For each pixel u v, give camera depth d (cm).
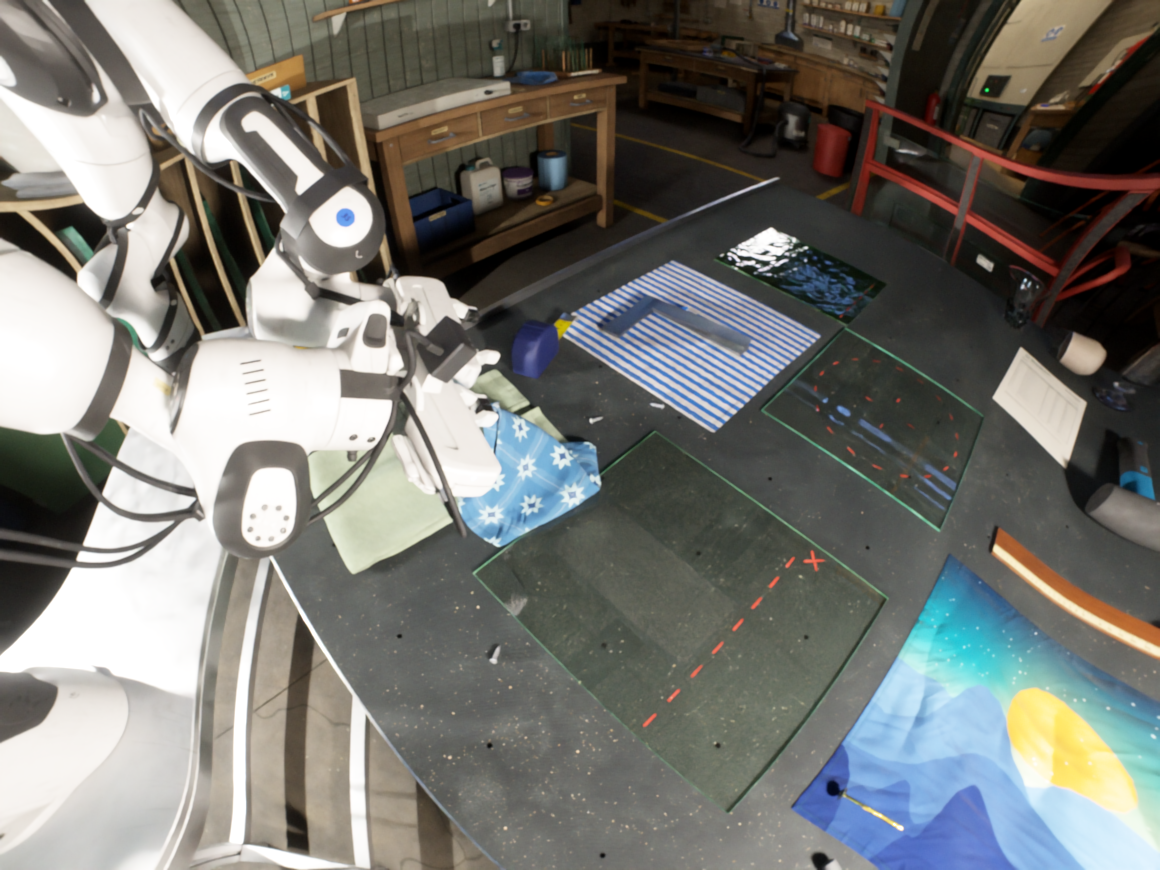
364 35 178.4
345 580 55.3
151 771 40.8
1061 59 587.8
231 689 120.8
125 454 76.7
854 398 73.0
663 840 37.1
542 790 40.8
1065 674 40.7
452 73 227.0
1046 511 56.7
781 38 549.9
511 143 281.6
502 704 46.5
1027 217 403.1
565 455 61.7
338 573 55.9
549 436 61.2
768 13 537.7
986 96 657.3
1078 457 63.2
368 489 61.3
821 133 356.1
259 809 96.3
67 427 23.6
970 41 391.3
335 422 38.9
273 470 35.4
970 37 390.8
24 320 18.8
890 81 333.9
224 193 166.9
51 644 50.2
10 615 127.4
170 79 35.1
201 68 35.9
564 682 47.9
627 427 69.9
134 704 45.8
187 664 51.6
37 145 103.3
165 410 36.8
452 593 54.4
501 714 45.8
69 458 144.1
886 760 39.2
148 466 74.5
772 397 73.3
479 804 39.8
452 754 43.0
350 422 39.9
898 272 100.0
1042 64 598.4
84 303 22.2
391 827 100.0
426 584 55.1
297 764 108.6
